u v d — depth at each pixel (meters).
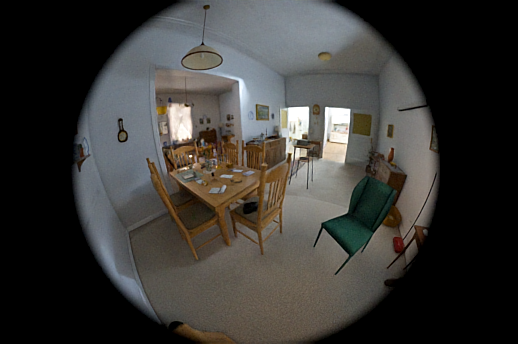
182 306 0.603
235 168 1.875
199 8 0.776
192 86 4.694
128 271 0.611
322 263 1.053
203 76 2.132
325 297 0.680
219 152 5.522
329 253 1.153
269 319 0.575
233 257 1.240
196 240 1.445
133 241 1.179
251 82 3.078
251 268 1.106
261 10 1.013
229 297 0.786
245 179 1.506
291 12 1.003
